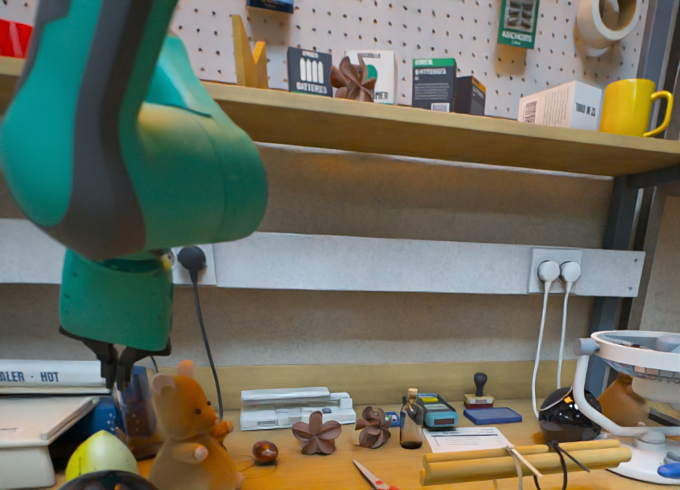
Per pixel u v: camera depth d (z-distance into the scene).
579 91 0.721
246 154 0.371
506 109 0.923
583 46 0.885
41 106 0.267
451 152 0.838
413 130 0.703
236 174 0.363
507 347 1.109
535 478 0.635
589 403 0.785
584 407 0.735
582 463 0.580
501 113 0.890
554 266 0.910
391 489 0.640
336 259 0.836
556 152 0.805
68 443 0.771
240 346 0.954
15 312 0.836
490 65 0.857
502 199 0.983
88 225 0.297
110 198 0.290
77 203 0.287
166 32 0.257
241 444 0.795
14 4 0.674
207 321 0.922
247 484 0.660
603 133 0.736
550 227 1.031
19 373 0.723
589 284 0.980
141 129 0.302
